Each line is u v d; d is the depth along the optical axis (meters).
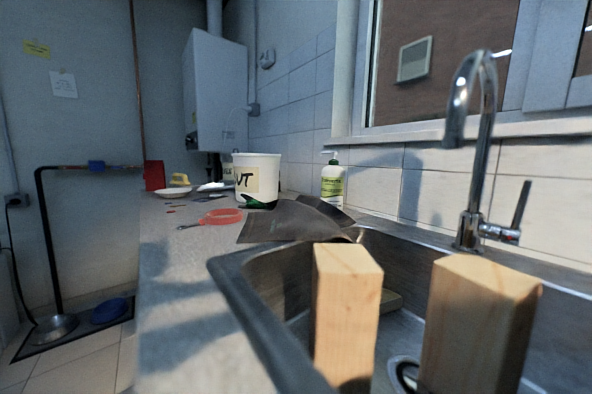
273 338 0.203
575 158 0.361
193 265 0.338
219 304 0.251
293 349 0.192
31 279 1.271
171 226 0.518
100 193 1.414
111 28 1.341
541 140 0.390
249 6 1.292
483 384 0.246
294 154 1.024
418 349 0.375
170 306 0.245
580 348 0.284
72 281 1.386
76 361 1.040
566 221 0.373
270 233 0.477
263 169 0.776
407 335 0.404
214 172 1.827
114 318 1.293
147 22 1.447
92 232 1.415
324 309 0.276
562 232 0.378
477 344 0.250
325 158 0.853
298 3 0.918
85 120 1.323
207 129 1.253
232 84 1.310
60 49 1.221
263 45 1.189
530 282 0.250
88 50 1.291
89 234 1.407
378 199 0.672
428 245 0.436
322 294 0.273
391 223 0.577
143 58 1.459
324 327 0.280
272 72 1.133
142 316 0.229
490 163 0.449
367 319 0.278
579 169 0.358
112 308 1.378
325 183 0.654
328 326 0.280
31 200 1.229
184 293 0.269
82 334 1.185
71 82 1.263
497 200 0.445
